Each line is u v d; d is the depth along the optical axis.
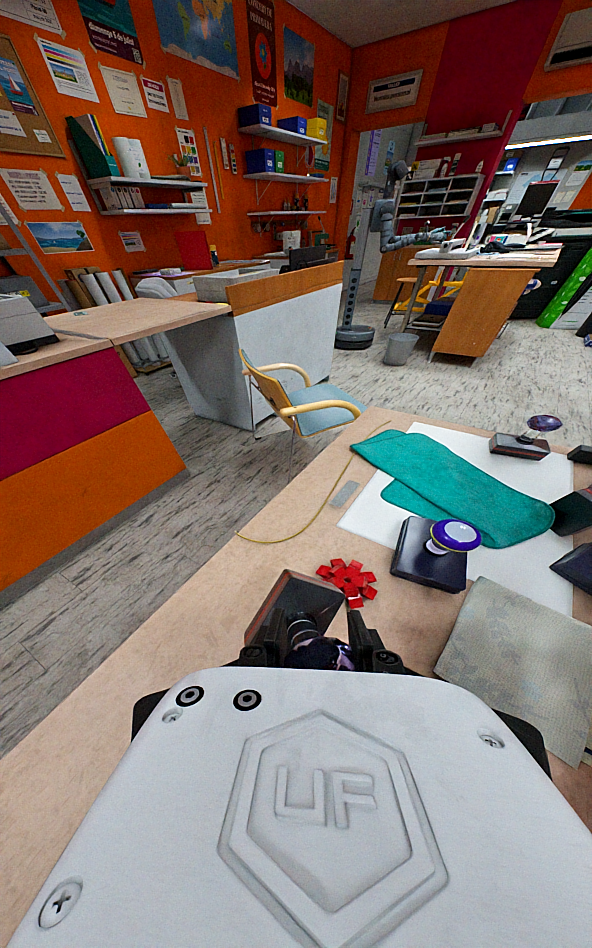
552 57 2.621
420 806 0.053
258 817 0.052
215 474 1.646
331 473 0.449
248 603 0.300
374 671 0.109
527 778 0.059
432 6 2.590
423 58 3.008
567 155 4.319
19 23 1.529
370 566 0.327
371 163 4.426
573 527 0.328
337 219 4.432
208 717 0.075
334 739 0.068
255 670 0.094
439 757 0.063
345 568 0.310
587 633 0.258
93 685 0.250
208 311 1.145
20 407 0.809
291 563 0.333
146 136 2.173
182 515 1.421
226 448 1.835
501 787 0.057
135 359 2.764
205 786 0.057
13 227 1.612
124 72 1.916
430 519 0.344
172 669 0.257
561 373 2.493
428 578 0.288
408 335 2.651
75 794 0.202
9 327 0.785
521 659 0.250
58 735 0.226
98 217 2.194
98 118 1.930
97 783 0.206
